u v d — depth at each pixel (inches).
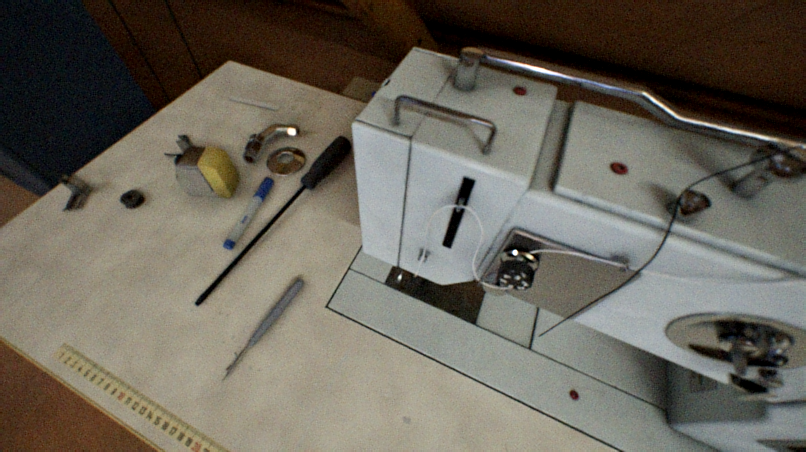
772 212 6.36
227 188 17.57
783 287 5.89
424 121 7.55
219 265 16.01
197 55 84.09
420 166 7.56
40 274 15.61
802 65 50.22
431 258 10.63
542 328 14.47
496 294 9.70
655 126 7.75
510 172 6.71
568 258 7.60
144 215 17.61
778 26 41.57
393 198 9.00
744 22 43.02
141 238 16.81
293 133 20.70
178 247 16.54
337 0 97.99
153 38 88.49
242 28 92.24
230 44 87.34
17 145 37.36
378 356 13.75
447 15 79.75
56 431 38.39
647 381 13.33
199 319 14.51
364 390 13.02
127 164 19.69
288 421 12.39
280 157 20.20
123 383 13.03
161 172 19.36
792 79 56.48
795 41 43.93
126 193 17.89
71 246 16.48
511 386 13.15
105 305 14.81
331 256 16.38
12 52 34.34
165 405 12.63
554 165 7.25
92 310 14.67
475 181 7.16
